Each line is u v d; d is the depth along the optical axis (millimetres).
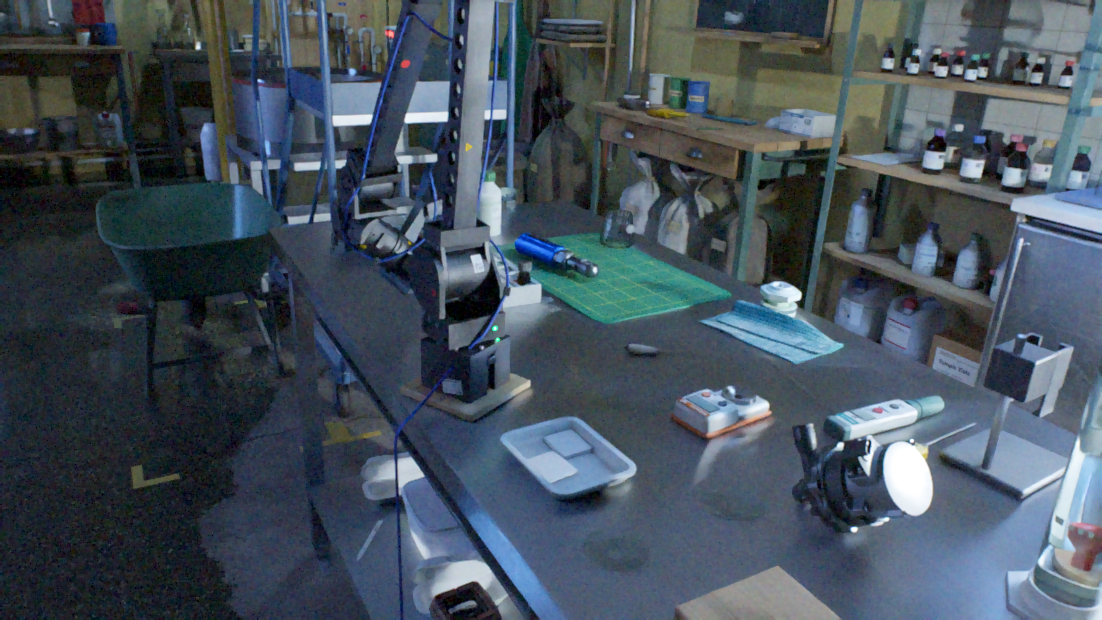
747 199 3125
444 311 996
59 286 3700
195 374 2926
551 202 2047
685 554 769
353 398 2801
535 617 917
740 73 3690
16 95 5519
